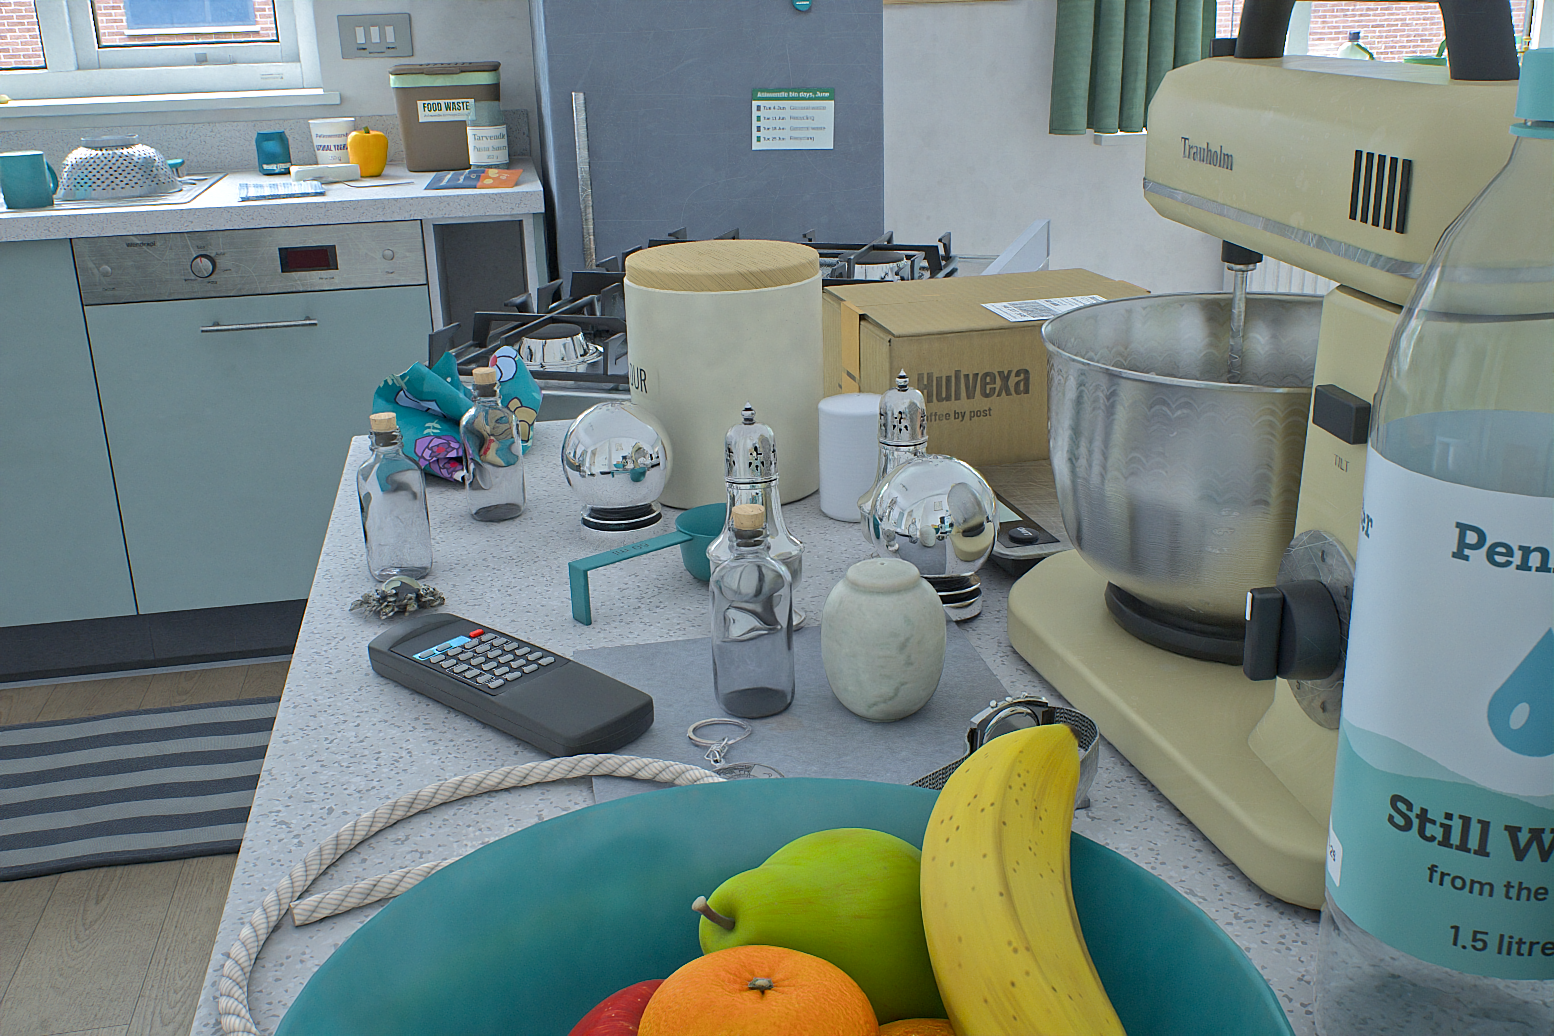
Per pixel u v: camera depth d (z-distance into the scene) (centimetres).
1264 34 69.3
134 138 287.5
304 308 277.7
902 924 42.2
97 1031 196.4
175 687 294.4
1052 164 355.4
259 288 274.9
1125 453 67.9
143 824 244.2
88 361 273.5
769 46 268.2
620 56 264.0
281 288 275.6
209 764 263.0
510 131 328.3
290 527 290.0
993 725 66.2
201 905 223.1
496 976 45.1
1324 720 58.0
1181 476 66.3
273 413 282.6
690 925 48.4
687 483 103.1
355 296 278.7
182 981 205.9
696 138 270.9
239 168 320.4
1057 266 363.5
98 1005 201.5
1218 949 40.3
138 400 277.3
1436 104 50.1
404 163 325.2
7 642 293.3
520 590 91.1
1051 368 72.6
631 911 47.8
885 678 70.3
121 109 312.6
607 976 47.3
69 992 204.3
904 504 82.0
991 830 41.0
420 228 276.9
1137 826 63.9
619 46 263.5
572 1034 41.2
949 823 42.3
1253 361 82.7
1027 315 110.7
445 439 111.2
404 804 65.8
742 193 275.5
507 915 45.7
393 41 318.9
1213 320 82.4
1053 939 38.5
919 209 352.7
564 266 273.8
